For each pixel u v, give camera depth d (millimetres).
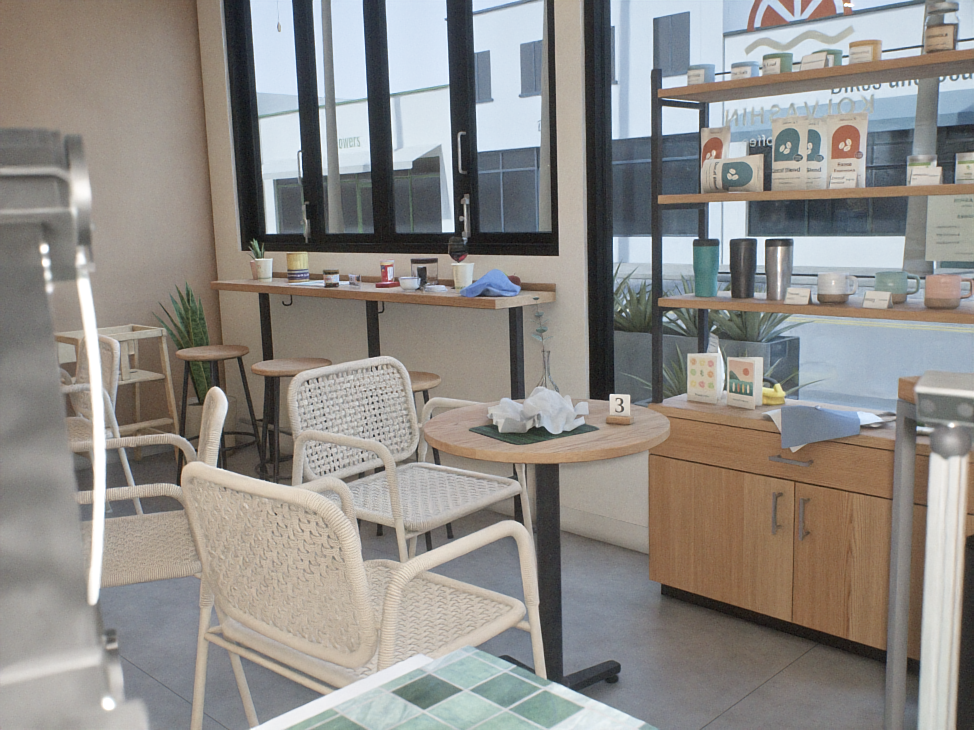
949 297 2405
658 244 2918
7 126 4565
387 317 4401
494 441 2175
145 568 2303
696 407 2921
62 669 306
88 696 301
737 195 2703
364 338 4544
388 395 3091
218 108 5173
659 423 2303
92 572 729
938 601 698
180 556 2381
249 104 5092
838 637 2725
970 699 2176
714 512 2878
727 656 2705
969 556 2147
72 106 4770
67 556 338
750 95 2856
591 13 3394
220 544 1855
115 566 2335
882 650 2637
